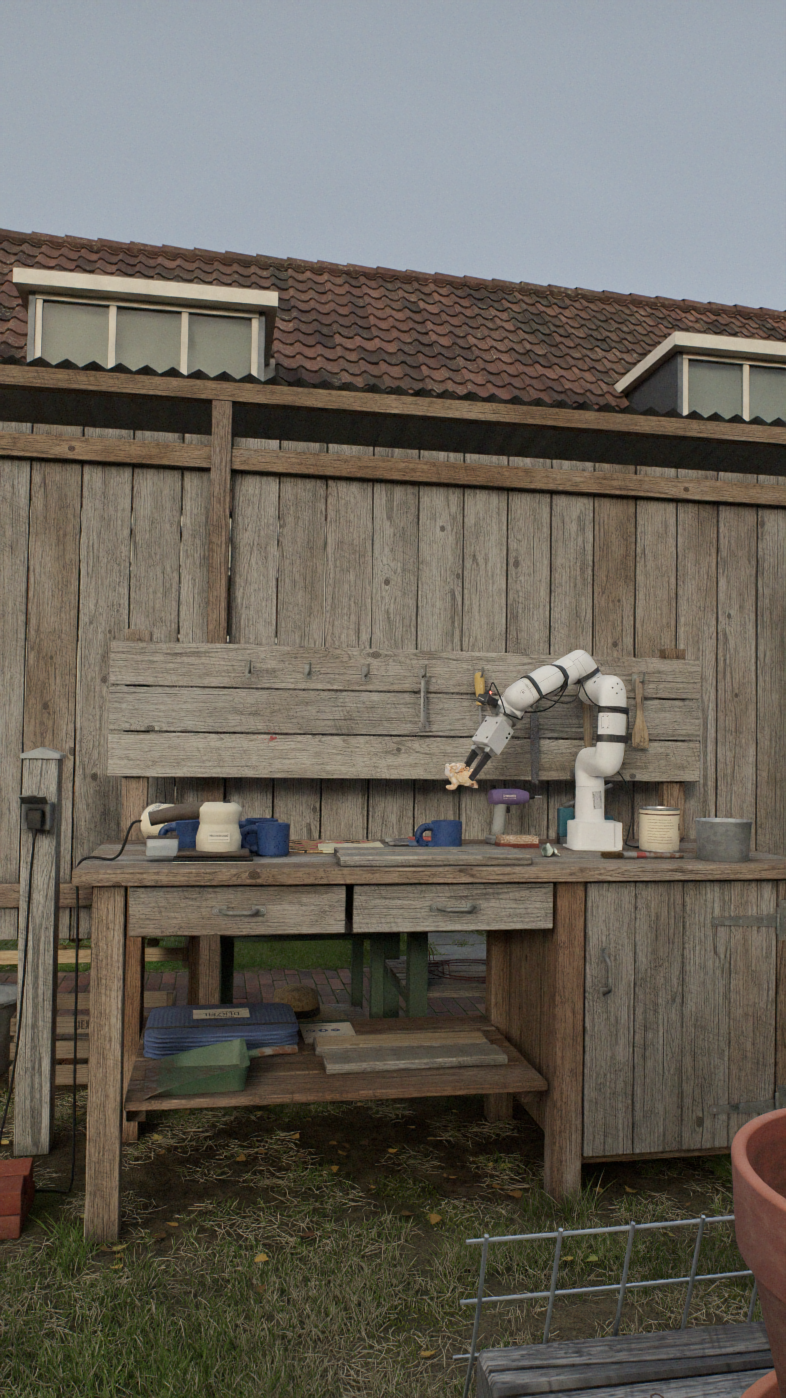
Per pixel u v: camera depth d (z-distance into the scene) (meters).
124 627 2.997
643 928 2.372
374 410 3.115
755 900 2.427
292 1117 2.869
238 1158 2.565
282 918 2.216
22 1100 2.571
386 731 2.901
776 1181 0.543
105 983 2.144
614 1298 1.945
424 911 2.276
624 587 3.294
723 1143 2.395
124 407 3.257
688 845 2.865
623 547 3.297
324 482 3.120
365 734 2.892
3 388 2.953
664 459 3.722
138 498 3.015
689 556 3.340
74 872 2.111
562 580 3.255
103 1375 1.657
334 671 2.878
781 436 3.371
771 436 3.364
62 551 2.970
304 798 3.081
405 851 2.409
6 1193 2.145
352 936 3.146
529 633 3.229
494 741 2.626
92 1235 2.124
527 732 2.978
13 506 2.948
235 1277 1.968
